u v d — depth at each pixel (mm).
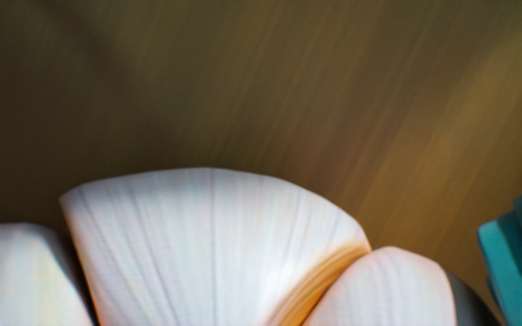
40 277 87
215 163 103
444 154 102
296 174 103
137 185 91
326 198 104
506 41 98
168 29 99
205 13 98
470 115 100
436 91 100
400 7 97
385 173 103
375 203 104
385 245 105
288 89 100
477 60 99
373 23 98
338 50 99
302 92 100
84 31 98
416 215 104
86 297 88
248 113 101
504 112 100
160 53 99
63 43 99
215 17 98
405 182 103
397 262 91
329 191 103
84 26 98
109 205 89
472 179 103
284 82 100
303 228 88
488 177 102
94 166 103
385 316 86
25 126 102
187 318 83
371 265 91
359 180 103
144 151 103
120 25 99
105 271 86
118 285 85
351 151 102
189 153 103
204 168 95
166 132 102
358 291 88
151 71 100
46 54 100
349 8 97
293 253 86
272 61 99
